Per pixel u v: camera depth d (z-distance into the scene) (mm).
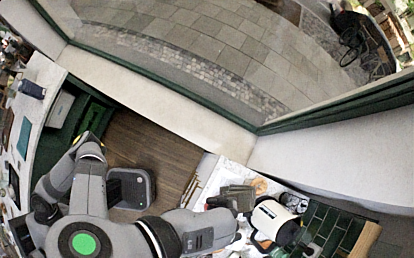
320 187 369
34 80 458
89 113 1059
